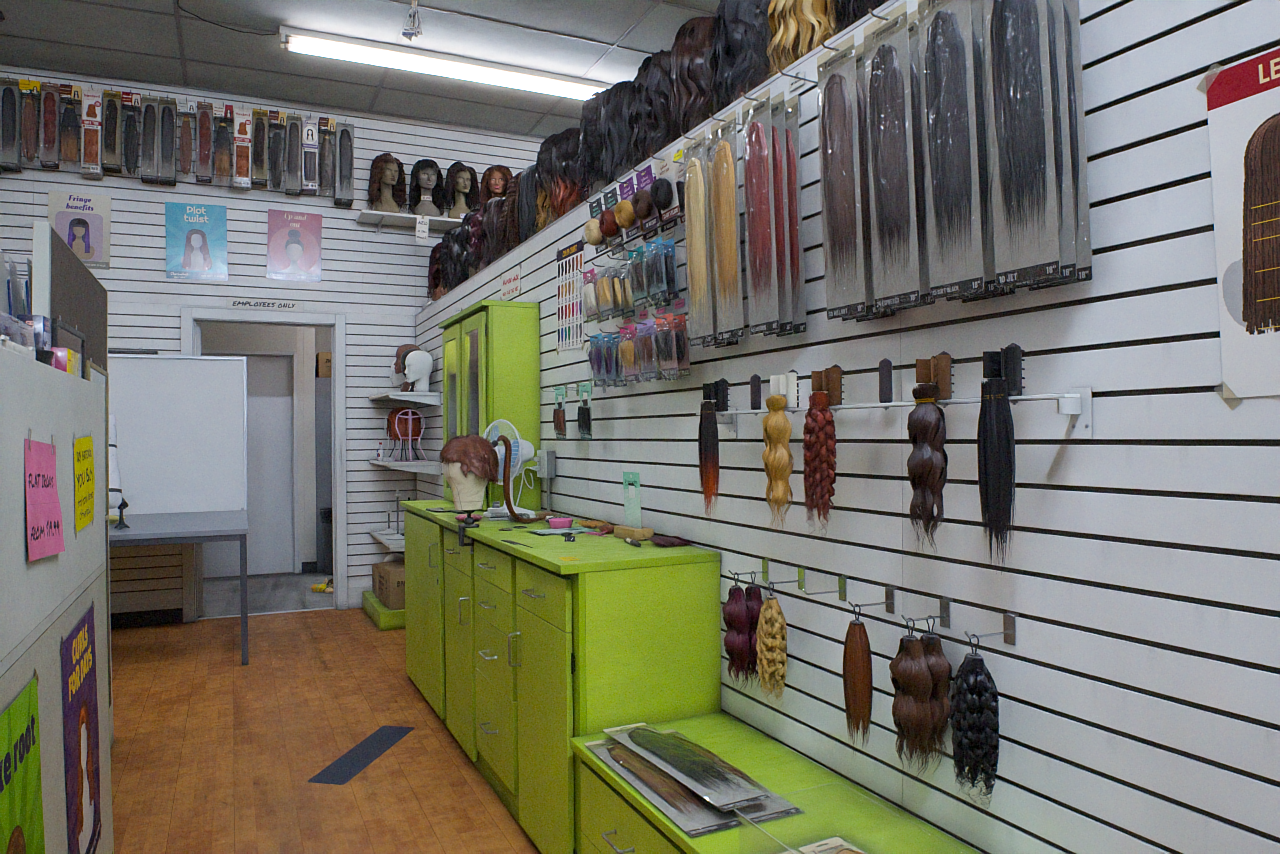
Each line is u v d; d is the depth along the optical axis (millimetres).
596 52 5231
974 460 1553
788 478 2079
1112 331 1301
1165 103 1217
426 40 5038
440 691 3571
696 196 2210
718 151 2105
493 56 5270
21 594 1395
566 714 2212
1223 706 1147
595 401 3175
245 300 5768
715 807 1741
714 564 2359
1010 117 1306
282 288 5887
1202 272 1173
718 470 2163
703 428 2171
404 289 6246
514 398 3687
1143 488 1257
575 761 2211
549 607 2325
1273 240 1084
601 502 3162
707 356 2429
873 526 1802
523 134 6637
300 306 5925
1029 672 1443
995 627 1510
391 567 5527
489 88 5724
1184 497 1212
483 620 2940
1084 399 1342
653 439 2771
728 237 2073
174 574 5562
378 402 6137
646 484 2790
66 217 5299
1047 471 1411
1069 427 1367
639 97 3008
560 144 3705
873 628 1802
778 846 1575
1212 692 1161
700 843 1591
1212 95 1152
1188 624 1194
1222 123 1141
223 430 5653
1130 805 1271
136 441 5427
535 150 6702
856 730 1699
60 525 1661
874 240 1629
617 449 2997
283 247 5877
